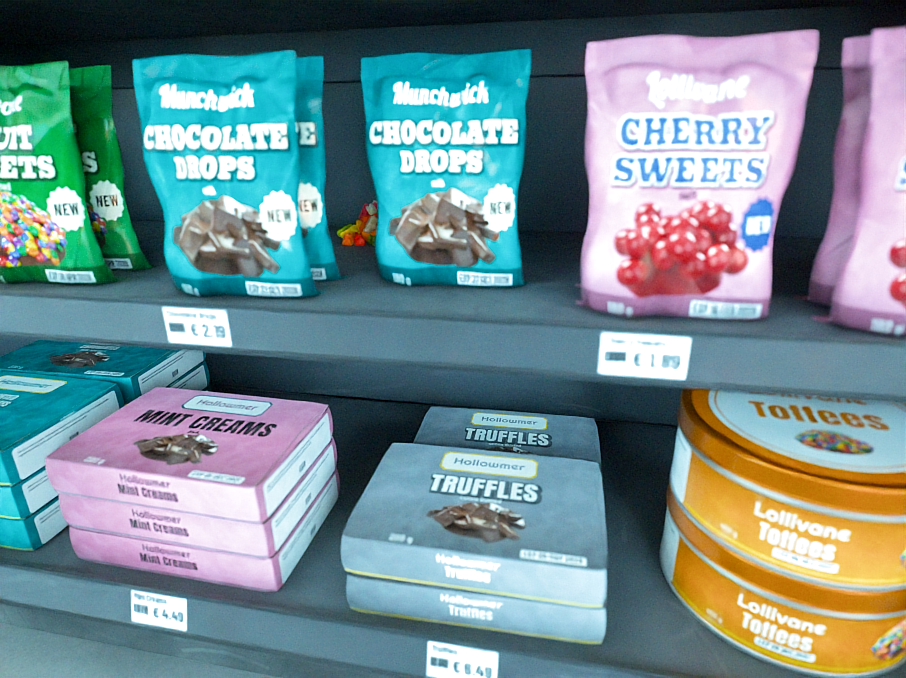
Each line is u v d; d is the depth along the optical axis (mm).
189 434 514
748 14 555
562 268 509
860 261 344
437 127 421
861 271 345
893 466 370
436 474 513
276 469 467
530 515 460
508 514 461
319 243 466
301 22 577
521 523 451
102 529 499
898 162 320
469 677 431
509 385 750
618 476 626
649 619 452
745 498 392
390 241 456
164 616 482
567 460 530
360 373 790
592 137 362
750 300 370
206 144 402
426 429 655
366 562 444
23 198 453
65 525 562
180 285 448
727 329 349
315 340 410
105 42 698
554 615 426
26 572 508
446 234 443
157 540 488
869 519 355
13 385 614
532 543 430
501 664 425
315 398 808
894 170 322
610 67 355
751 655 421
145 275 510
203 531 471
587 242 427
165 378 681
